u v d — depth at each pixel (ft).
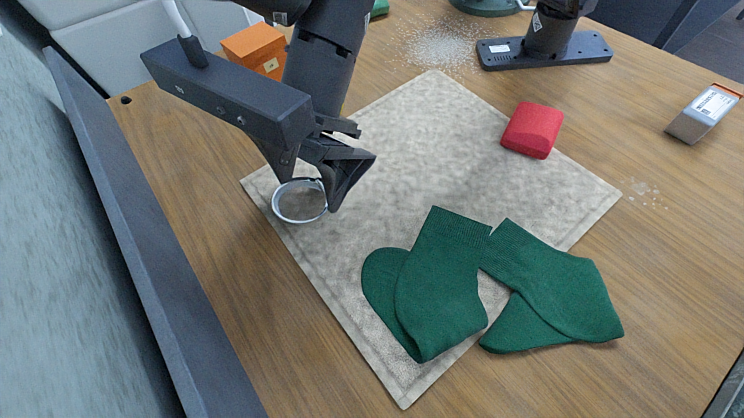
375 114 1.425
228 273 1.069
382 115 1.419
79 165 1.248
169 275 0.871
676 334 0.913
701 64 5.529
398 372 0.881
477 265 1.022
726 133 1.297
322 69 0.823
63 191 1.019
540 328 0.918
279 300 1.014
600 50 1.564
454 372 0.887
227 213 1.195
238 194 1.240
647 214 1.119
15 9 1.844
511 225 1.097
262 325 0.975
